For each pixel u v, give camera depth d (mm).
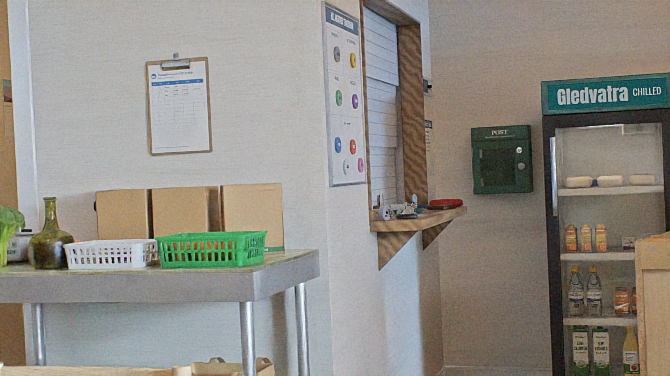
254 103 3194
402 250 4179
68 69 3388
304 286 3080
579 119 4206
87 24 3361
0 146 4925
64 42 3389
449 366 4978
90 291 2721
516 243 4866
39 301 2769
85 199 3387
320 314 3153
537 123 4816
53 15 3398
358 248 3497
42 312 3374
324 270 3144
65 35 3387
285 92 3162
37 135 3433
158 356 3327
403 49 4701
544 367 4842
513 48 4837
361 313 3503
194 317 3283
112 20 3333
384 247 3752
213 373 2817
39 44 3418
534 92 4815
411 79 4694
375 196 4333
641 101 4133
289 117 3161
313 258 3074
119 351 3369
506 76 4852
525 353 4872
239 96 3208
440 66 4946
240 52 3202
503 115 4863
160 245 2699
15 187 5033
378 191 4389
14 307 4987
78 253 2788
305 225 3158
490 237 4903
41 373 1566
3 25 4988
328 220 3158
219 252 2651
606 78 4172
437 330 4867
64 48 3390
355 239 3463
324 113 3159
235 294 2595
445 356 4990
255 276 2591
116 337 3371
